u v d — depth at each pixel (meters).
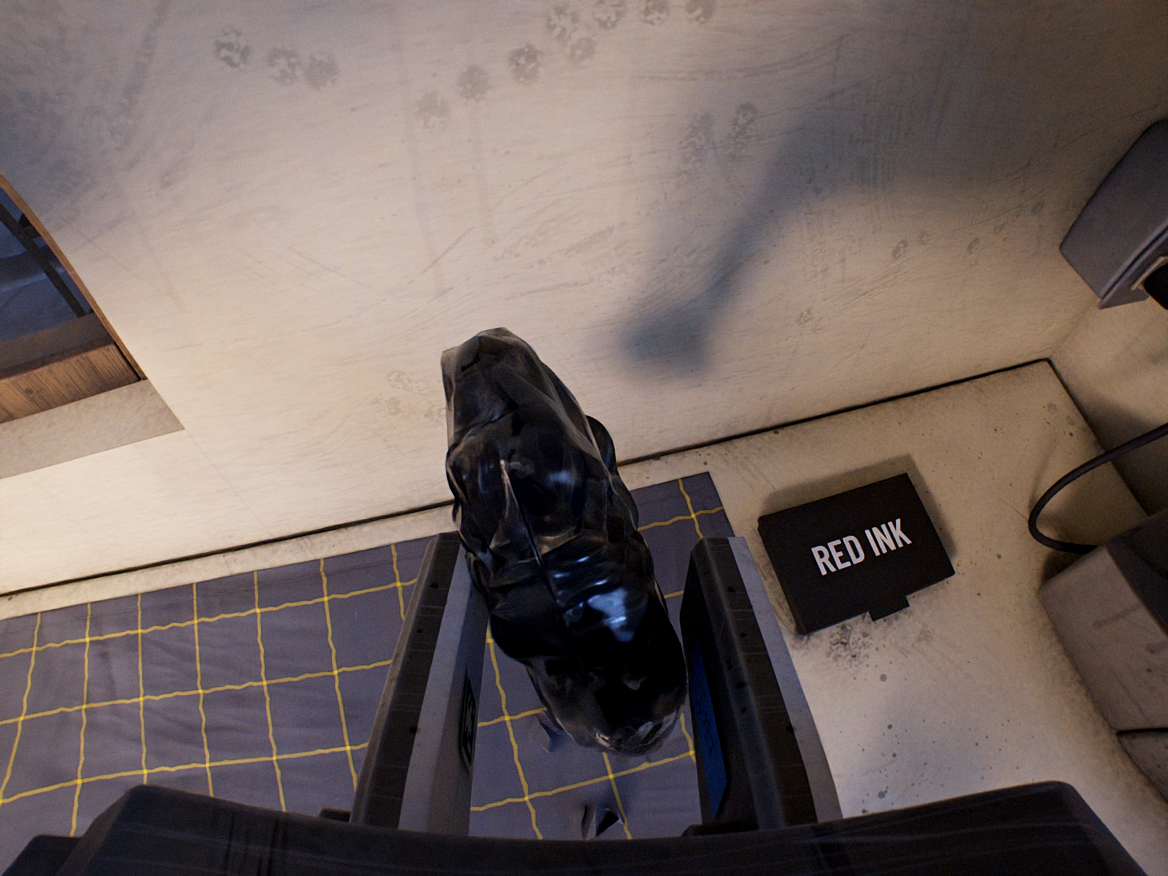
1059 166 0.304
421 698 0.074
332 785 0.328
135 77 0.161
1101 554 0.321
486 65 0.201
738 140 0.254
